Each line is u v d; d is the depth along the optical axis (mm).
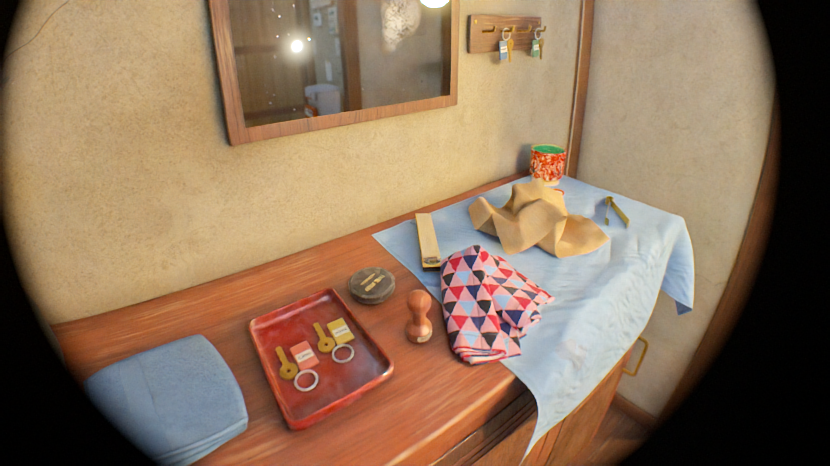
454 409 334
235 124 500
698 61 748
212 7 447
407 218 720
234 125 499
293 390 356
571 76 978
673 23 780
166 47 443
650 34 835
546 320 440
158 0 424
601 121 999
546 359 378
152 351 381
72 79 389
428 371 381
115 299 470
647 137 891
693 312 826
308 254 611
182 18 445
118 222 454
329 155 615
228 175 528
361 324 430
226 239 548
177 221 500
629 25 876
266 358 396
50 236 405
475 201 713
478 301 447
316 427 319
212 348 392
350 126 624
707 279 790
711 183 764
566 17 904
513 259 573
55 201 403
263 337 429
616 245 587
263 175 558
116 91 421
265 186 564
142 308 475
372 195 687
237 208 547
